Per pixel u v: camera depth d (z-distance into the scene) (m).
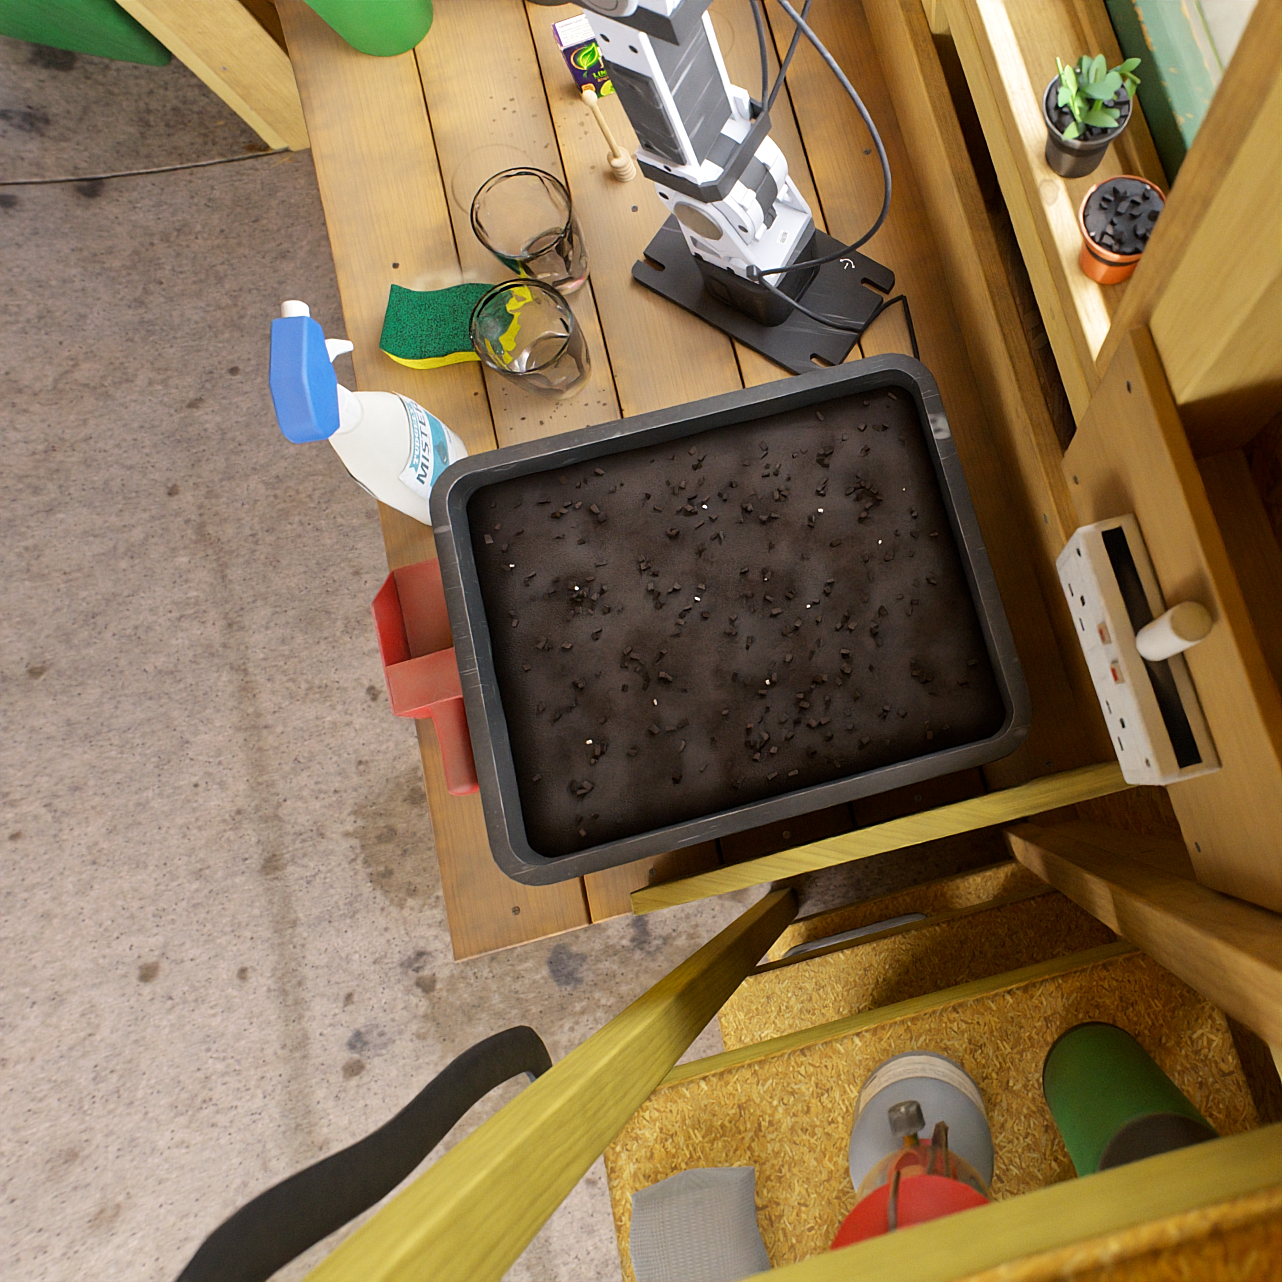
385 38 0.960
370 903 1.642
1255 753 0.474
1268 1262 0.323
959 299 0.881
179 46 1.702
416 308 0.903
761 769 0.748
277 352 0.684
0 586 1.763
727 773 0.748
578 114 0.970
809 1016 1.107
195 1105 1.589
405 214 0.951
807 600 0.775
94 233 1.896
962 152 0.787
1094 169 0.635
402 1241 0.396
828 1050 0.709
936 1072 0.659
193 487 1.795
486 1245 0.442
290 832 1.668
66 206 1.906
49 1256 1.563
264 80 1.767
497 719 0.751
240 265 1.882
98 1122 1.591
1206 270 0.417
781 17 0.988
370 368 0.920
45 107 1.944
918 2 0.815
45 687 1.726
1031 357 0.751
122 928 1.644
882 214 0.697
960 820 0.690
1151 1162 0.380
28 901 1.657
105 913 1.649
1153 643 0.509
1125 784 0.685
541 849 0.740
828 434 0.803
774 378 0.911
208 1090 1.593
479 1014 1.604
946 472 0.770
